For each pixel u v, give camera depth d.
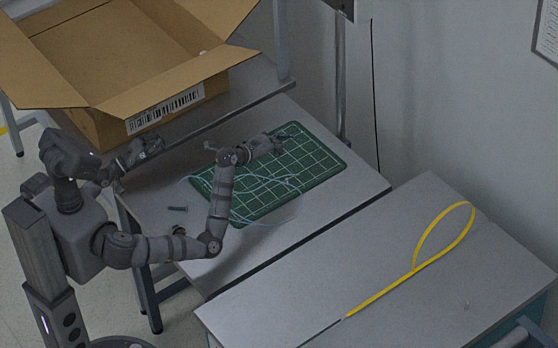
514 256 2.946
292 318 2.821
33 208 2.646
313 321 2.810
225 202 2.848
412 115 3.457
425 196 3.136
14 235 2.689
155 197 3.178
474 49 2.993
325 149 3.297
